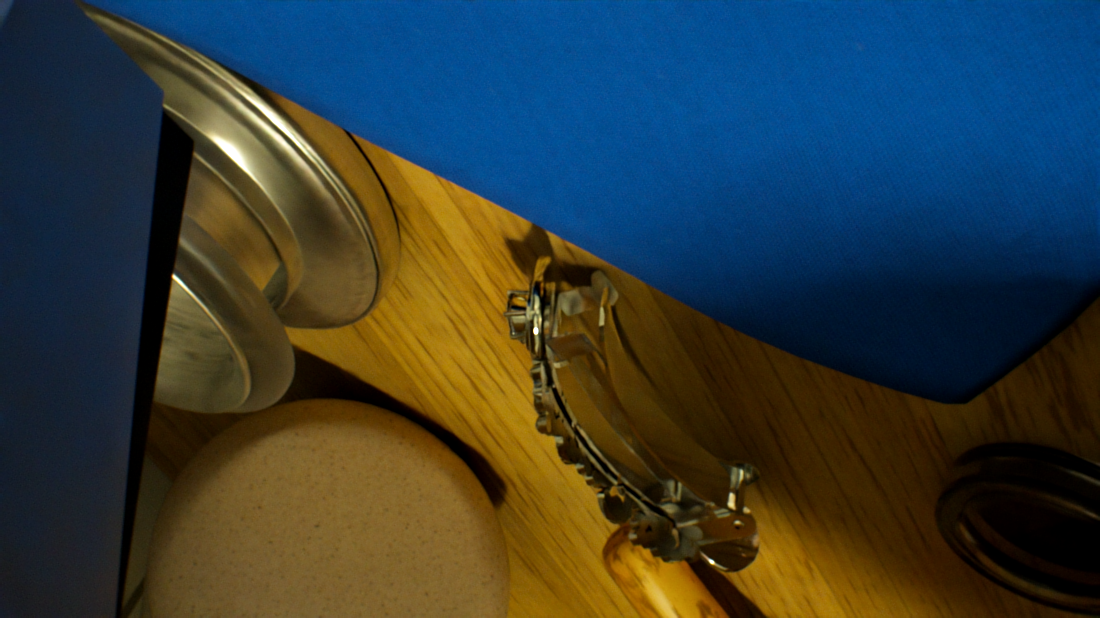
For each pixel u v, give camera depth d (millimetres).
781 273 265
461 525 396
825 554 367
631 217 273
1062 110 214
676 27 235
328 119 289
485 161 279
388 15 263
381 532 391
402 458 398
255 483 388
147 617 395
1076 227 232
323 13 269
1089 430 284
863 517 346
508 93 265
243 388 333
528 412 380
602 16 241
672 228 270
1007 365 265
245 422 397
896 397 304
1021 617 349
